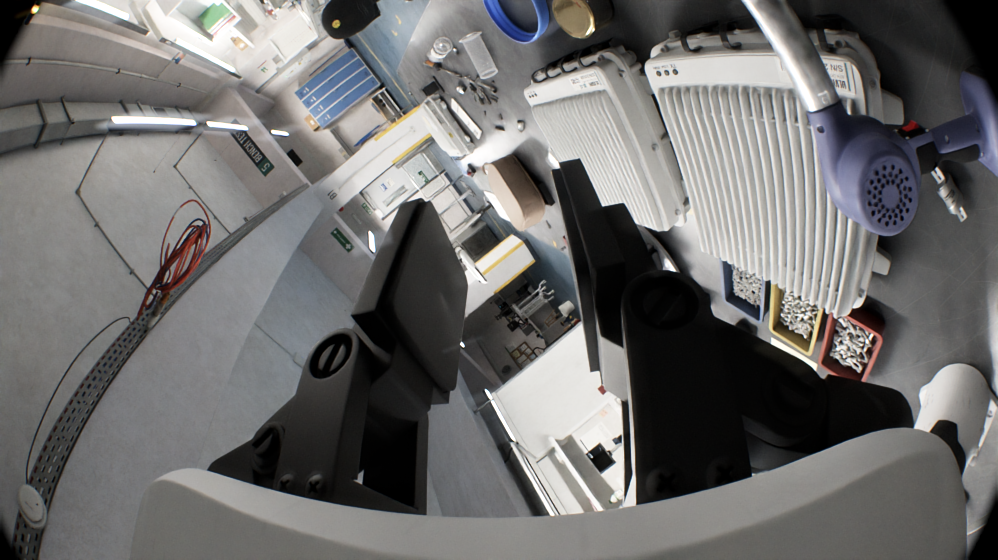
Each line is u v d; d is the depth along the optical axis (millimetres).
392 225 73
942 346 136
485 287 6282
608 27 411
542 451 3233
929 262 142
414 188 8417
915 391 199
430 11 806
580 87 483
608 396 3349
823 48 122
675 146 386
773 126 233
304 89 6056
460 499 3220
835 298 273
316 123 6577
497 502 2989
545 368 4107
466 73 997
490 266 6156
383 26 3664
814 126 148
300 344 3217
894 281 213
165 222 2026
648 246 769
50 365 533
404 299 60
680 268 768
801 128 196
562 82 512
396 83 5735
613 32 412
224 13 1799
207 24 1767
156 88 1949
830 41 123
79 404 366
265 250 2111
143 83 1654
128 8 709
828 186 163
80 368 745
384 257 64
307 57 5050
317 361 55
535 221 1287
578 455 3020
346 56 6067
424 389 65
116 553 235
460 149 1549
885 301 240
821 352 391
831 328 358
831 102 122
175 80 2186
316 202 4350
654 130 465
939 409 117
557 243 1584
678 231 676
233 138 3780
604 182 629
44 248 622
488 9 564
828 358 396
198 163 3050
